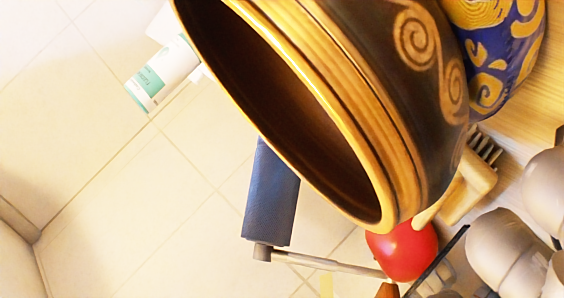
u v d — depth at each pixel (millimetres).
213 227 826
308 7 142
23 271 887
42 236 1038
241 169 879
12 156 967
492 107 196
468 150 276
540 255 140
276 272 718
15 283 816
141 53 1044
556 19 184
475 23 165
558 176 123
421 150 157
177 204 900
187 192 907
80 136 1032
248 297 713
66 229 1011
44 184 1023
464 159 275
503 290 144
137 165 1028
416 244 435
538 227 308
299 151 257
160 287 798
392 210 170
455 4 164
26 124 962
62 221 1035
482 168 272
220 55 248
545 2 182
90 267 905
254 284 722
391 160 156
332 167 253
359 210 224
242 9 146
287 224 506
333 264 515
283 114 264
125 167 1044
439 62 154
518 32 169
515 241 143
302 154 257
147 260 850
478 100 193
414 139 154
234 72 254
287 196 505
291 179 508
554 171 124
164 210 906
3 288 760
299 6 143
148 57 1055
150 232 888
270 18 145
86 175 1068
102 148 1068
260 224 498
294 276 700
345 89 145
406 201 171
